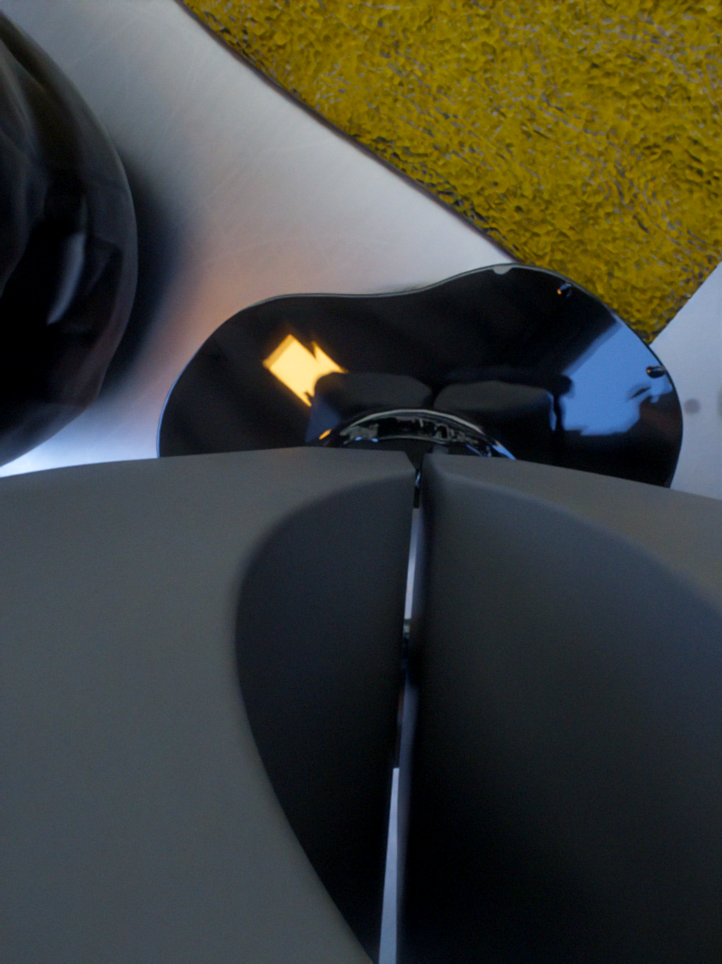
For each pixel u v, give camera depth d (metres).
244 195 0.184
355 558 0.051
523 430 0.113
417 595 0.083
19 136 0.117
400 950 0.081
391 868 0.216
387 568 0.058
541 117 0.169
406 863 0.078
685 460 0.185
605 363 0.109
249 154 0.182
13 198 0.115
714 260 0.171
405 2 0.168
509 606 0.051
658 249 0.172
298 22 0.170
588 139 0.169
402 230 0.182
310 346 0.114
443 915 0.068
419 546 0.084
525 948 0.052
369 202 0.181
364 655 0.057
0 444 0.152
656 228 0.171
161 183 0.186
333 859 0.059
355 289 0.186
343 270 0.185
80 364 0.157
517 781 0.052
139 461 0.055
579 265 0.174
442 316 0.110
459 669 0.060
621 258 0.173
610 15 0.165
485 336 0.110
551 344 0.109
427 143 0.173
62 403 0.159
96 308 0.152
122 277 0.158
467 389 0.113
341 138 0.179
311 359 0.114
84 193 0.138
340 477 0.051
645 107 0.167
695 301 0.178
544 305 0.108
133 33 0.180
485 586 0.054
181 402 0.117
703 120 0.166
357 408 0.115
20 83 0.125
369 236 0.183
